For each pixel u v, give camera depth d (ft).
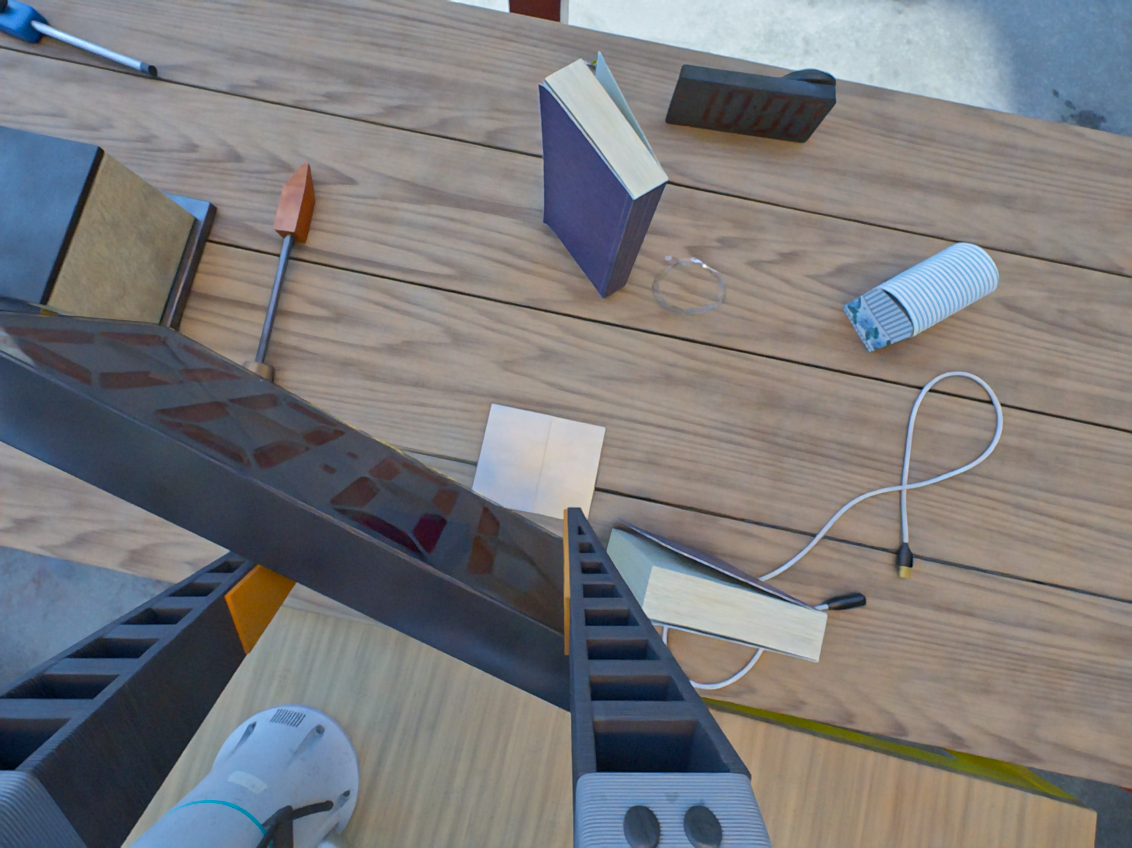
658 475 1.502
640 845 0.169
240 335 1.539
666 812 0.180
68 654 0.254
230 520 0.305
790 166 1.657
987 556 1.486
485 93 1.674
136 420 0.289
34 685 0.241
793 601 0.892
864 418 1.539
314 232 1.592
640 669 0.246
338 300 1.561
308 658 1.652
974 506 1.506
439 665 1.657
